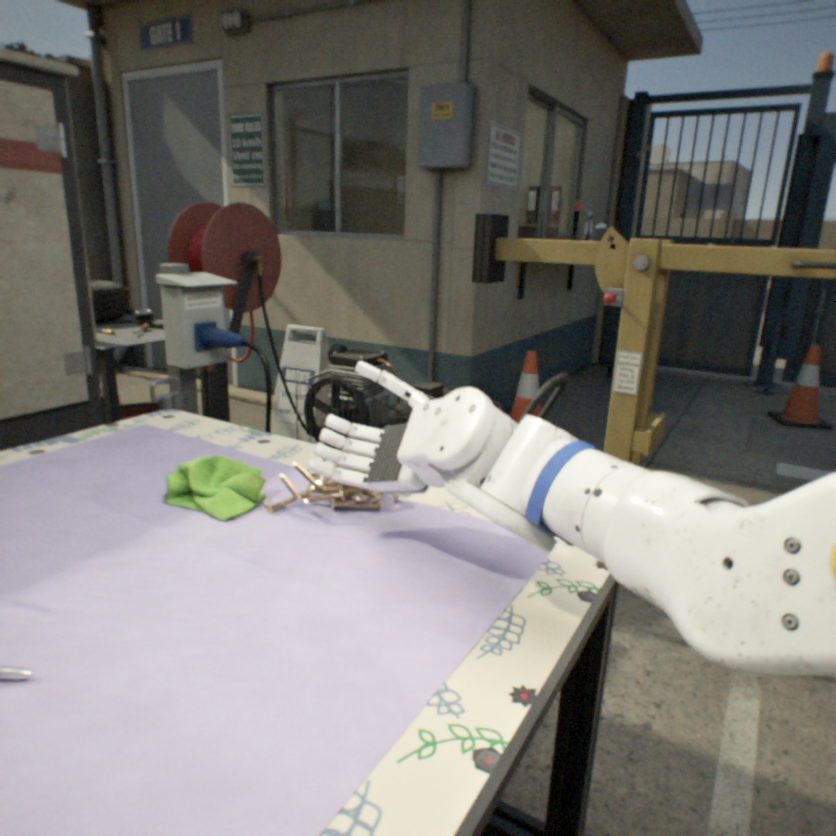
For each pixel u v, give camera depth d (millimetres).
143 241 4616
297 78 3597
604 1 3841
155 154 4351
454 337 3460
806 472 3148
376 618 583
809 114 4500
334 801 395
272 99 3773
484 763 429
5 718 451
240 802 392
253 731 448
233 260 2262
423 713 472
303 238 3833
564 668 568
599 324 5563
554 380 1738
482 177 3189
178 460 957
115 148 4505
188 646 536
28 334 1397
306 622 574
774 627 304
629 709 1517
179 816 378
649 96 5014
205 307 1824
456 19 3061
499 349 3771
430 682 503
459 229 3301
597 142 4754
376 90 6147
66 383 1492
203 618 575
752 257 2142
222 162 4059
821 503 296
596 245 2393
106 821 376
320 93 6276
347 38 3380
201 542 708
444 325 3475
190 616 577
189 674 502
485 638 562
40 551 681
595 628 795
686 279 5203
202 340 1815
